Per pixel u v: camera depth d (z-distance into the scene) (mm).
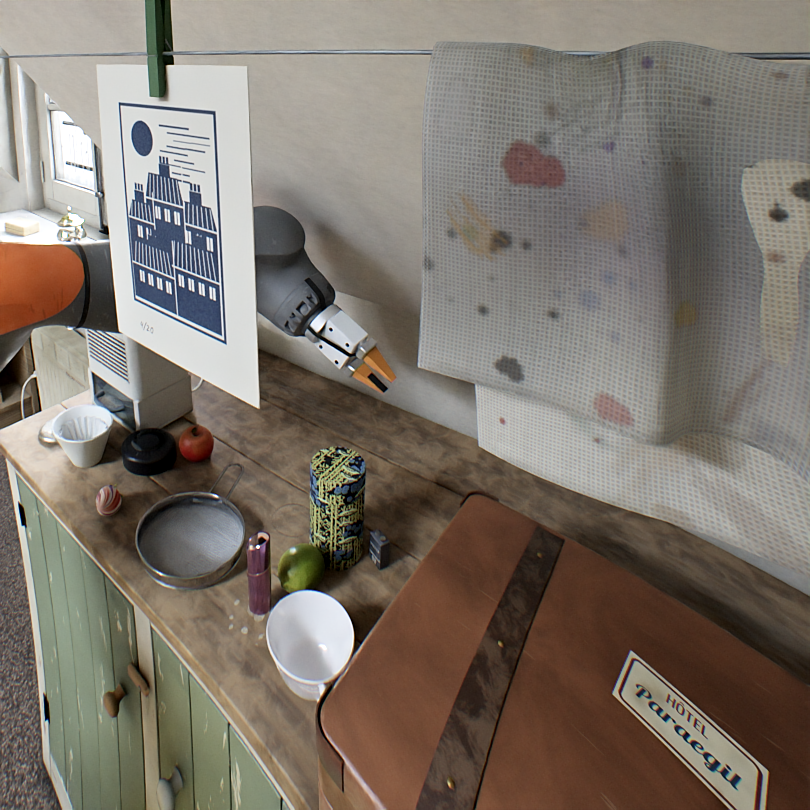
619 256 183
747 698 454
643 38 363
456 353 225
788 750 430
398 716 436
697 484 192
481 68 215
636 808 395
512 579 542
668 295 171
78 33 829
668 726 434
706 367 178
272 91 678
